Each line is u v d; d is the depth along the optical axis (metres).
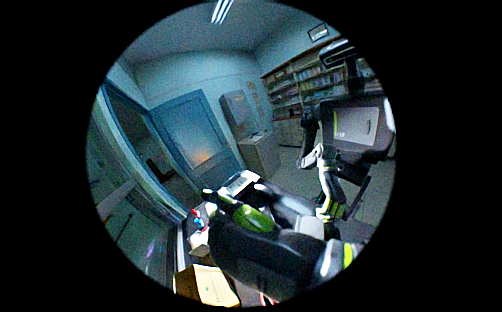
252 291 0.117
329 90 1.102
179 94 1.177
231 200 0.095
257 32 1.085
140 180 0.332
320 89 1.297
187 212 0.556
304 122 0.431
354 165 0.310
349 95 0.194
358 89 0.155
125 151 0.285
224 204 0.091
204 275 0.124
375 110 0.119
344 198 0.150
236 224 0.066
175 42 0.742
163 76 0.962
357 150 0.220
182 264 0.217
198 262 0.228
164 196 0.431
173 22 0.441
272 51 1.464
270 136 1.597
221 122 1.669
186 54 1.045
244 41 1.294
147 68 0.782
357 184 0.378
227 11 0.544
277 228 0.058
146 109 0.849
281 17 0.728
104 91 0.188
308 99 1.499
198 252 0.236
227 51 1.427
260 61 1.845
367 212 0.449
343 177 0.483
